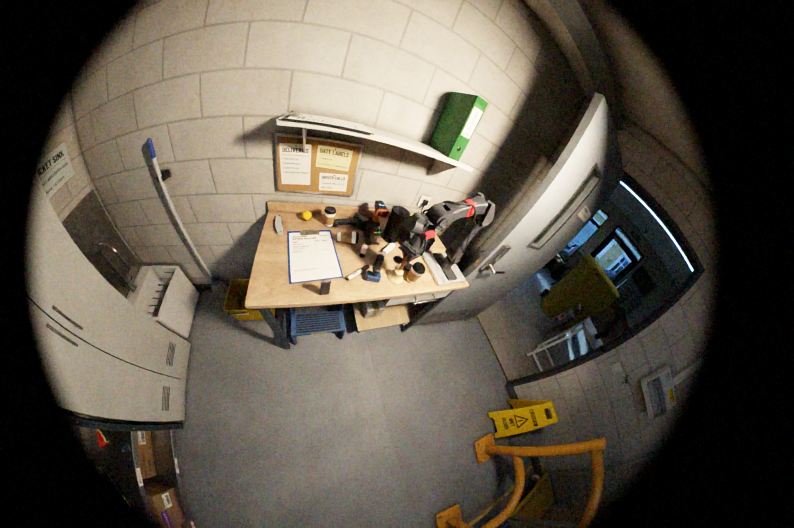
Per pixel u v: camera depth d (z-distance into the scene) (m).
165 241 0.759
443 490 0.641
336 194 0.924
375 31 0.381
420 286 0.821
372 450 0.842
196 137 0.478
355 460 0.771
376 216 0.903
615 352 0.500
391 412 1.064
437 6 0.288
